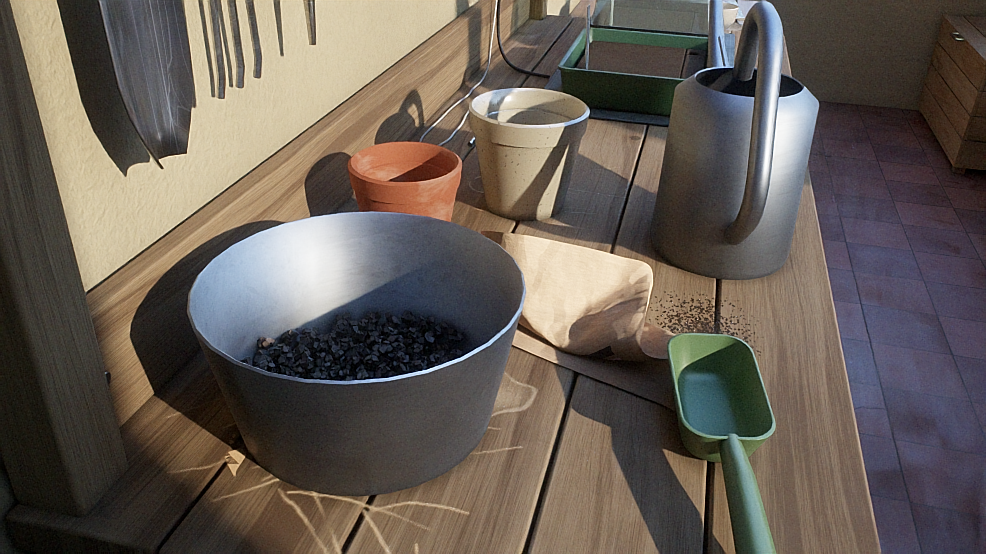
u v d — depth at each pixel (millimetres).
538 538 481
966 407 1988
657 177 949
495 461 535
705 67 1289
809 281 750
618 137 1058
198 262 610
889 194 3071
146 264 558
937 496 1728
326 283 625
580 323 650
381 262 629
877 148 3483
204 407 574
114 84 529
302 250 608
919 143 3548
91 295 523
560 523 491
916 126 3737
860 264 2594
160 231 598
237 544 471
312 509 495
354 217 616
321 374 550
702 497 513
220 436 549
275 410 463
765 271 750
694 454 535
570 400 596
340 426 462
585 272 667
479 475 524
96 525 481
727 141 690
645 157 1001
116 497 500
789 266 774
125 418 553
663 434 563
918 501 1714
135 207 567
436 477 521
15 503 500
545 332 645
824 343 664
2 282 408
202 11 609
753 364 567
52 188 423
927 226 2844
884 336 2244
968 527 1657
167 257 572
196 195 636
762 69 640
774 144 687
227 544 471
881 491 1735
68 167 501
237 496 503
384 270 631
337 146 819
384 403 453
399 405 458
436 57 1083
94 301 517
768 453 550
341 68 857
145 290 553
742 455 497
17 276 409
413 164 774
